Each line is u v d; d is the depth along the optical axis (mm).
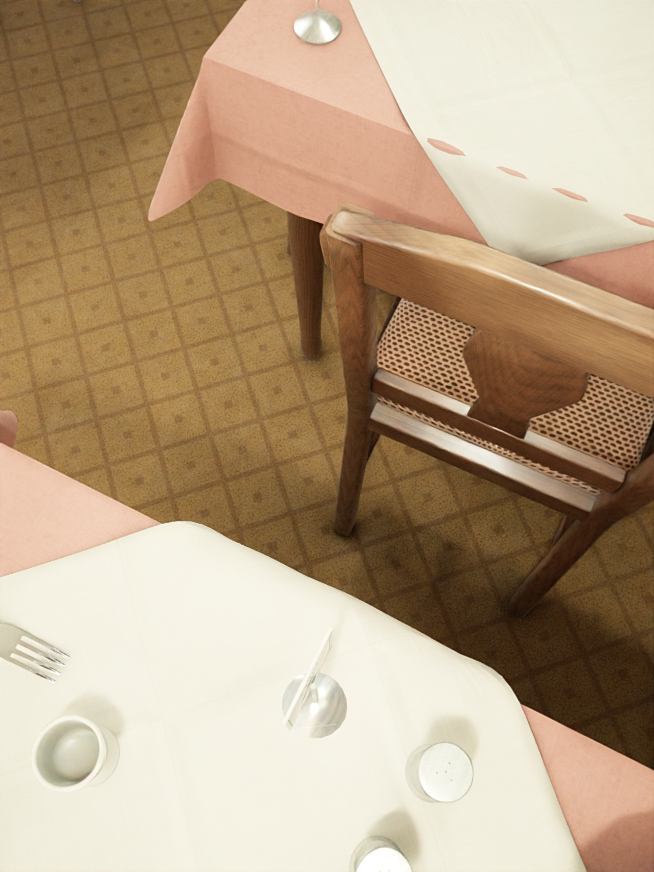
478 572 1421
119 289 1657
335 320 1629
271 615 637
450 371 1047
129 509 682
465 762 526
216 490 1482
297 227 1193
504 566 1426
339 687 616
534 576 1235
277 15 919
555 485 1015
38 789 592
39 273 1673
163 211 1071
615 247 839
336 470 1498
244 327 1622
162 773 595
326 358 1594
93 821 583
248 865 571
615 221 813
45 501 683
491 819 583
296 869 570
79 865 572
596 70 883
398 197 933
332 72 883
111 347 1602
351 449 1150
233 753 600
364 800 587
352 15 919
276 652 628
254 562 656
